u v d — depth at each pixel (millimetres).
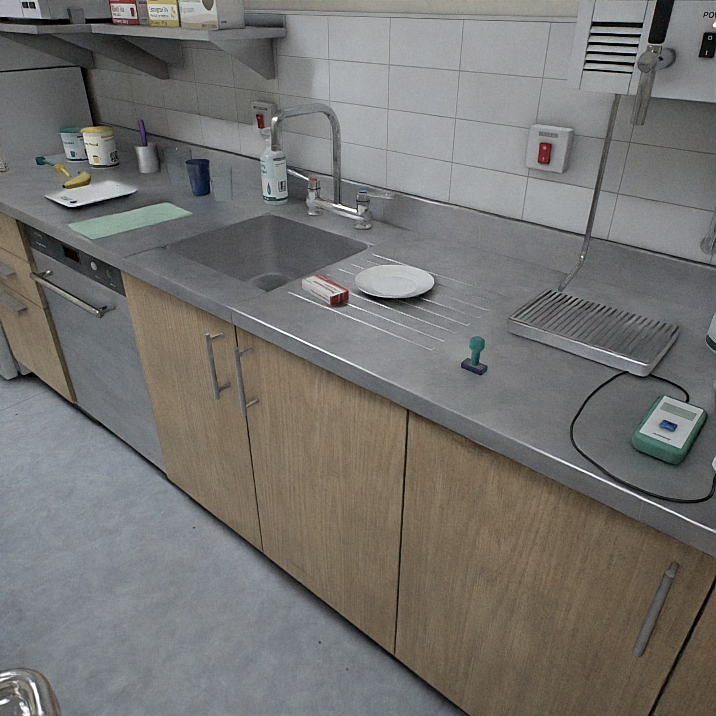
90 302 1724
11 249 1937
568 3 1122
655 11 810
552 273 1327
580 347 1005
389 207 1582
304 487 1305
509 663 1074
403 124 1463
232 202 1773
